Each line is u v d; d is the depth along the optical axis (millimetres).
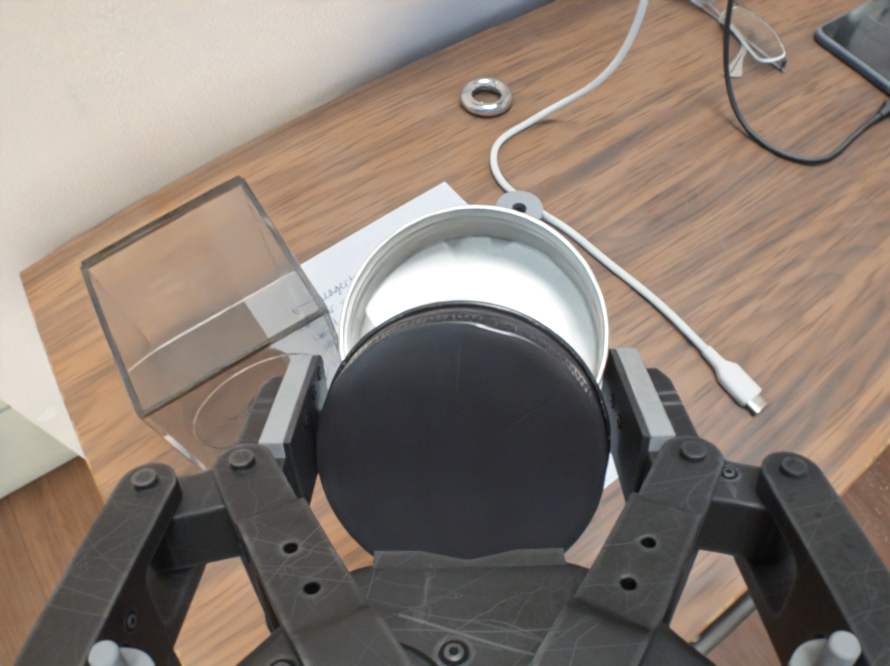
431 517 149
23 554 979
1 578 957
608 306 317
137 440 288
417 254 185
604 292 321
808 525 102
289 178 362
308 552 96
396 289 184
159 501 113
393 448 146
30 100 287
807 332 307
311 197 355
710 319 312
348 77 408
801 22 433
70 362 308
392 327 149
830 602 89
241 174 365
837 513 103
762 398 286
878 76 393
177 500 118
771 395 291
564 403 138
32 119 295
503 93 381
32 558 976
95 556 101
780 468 114
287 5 341
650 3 440
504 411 140
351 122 383
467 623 91
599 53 411
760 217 342
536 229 165
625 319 313
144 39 304
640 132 374
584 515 144
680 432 133
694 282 322
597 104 386
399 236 167
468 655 86
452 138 374
